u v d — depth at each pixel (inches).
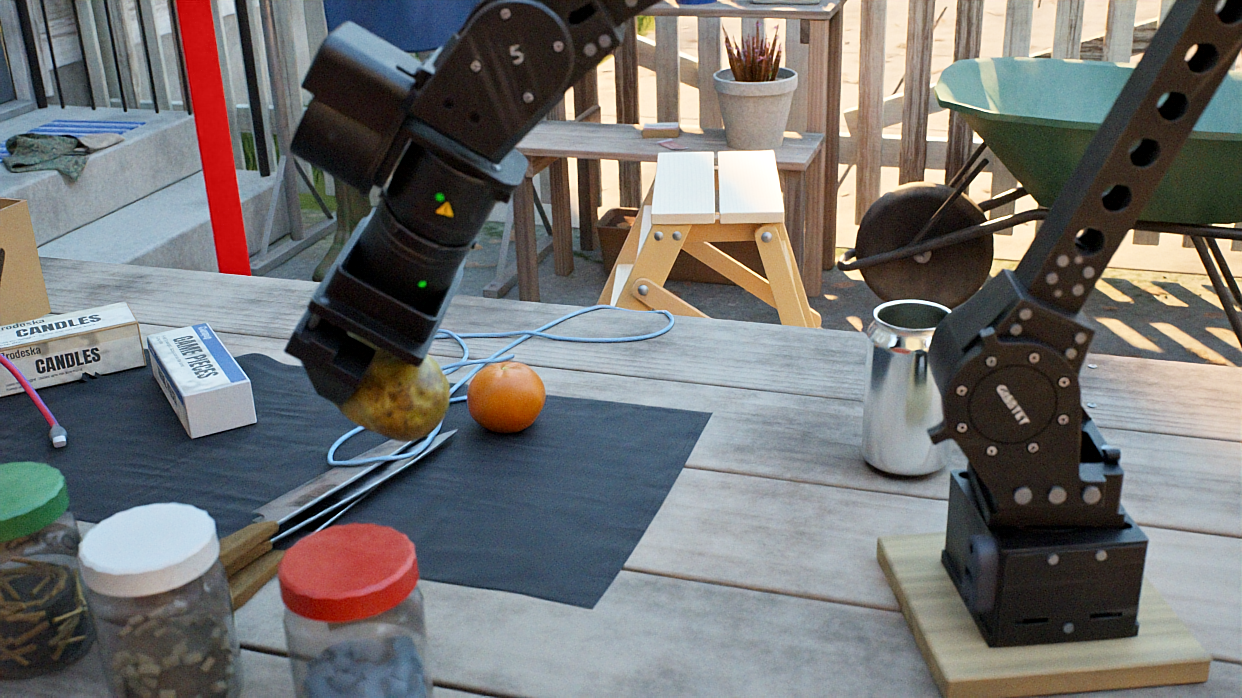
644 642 32.27
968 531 31.67
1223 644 31.37
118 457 42.05
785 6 128.70
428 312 30.11
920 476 39.23
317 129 27.44
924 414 37.93
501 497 38.90
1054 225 28.62
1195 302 133.05
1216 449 40.09
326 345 28.65
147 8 168.26
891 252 128.94
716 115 149.96
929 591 32.60
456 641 32.57
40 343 46.43
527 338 49.80
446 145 27.76
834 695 30.19
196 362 44.67
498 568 35.44
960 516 32.21
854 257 135.05
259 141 159.20
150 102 174.98
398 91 27.08
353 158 27.68
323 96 27.18
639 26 279.50
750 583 34.47
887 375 37.78
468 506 38.49
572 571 35.18
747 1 132.16
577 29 26.29
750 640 32.20
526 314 52.00
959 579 32.47
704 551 35.91
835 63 135.86
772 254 85.88
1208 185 110.66
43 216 139.15
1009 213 143.78
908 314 39.39
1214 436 40.92
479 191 27.96
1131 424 41.77
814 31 127.04
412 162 27.99
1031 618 30.37
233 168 113.31
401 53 28.41
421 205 28.08
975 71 129.89
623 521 37.42
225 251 115.69
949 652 30.35
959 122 141.68
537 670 31.41
